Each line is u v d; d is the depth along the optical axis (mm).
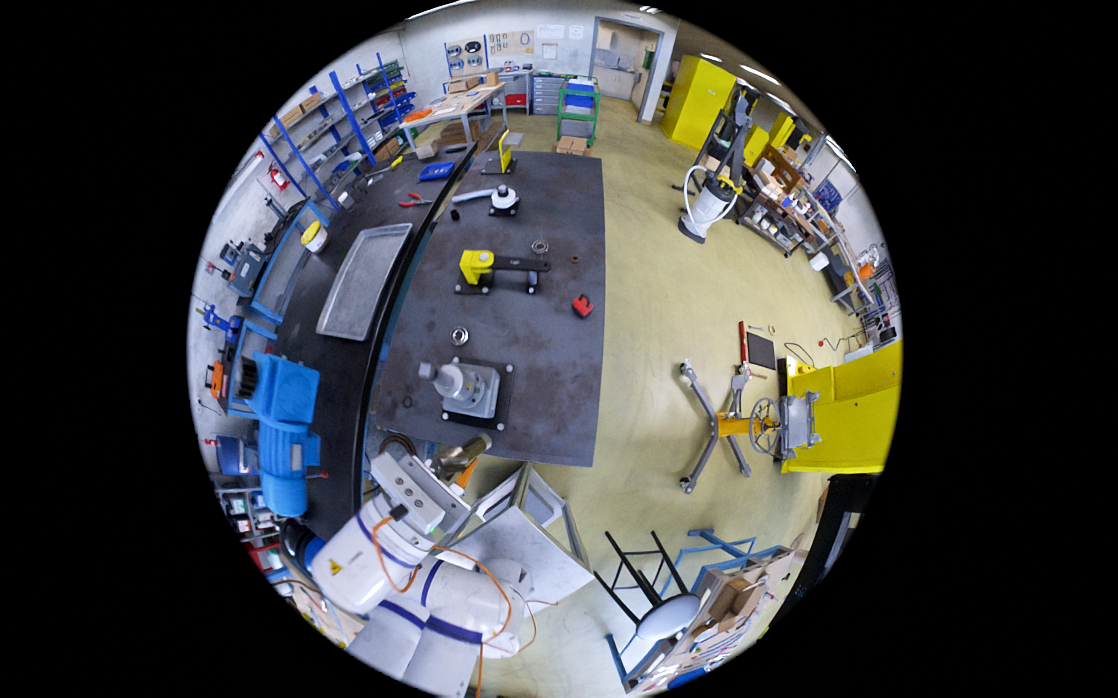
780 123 1156
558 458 536
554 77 1968
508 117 2687
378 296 620
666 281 1724
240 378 192
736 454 1264
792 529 1022
